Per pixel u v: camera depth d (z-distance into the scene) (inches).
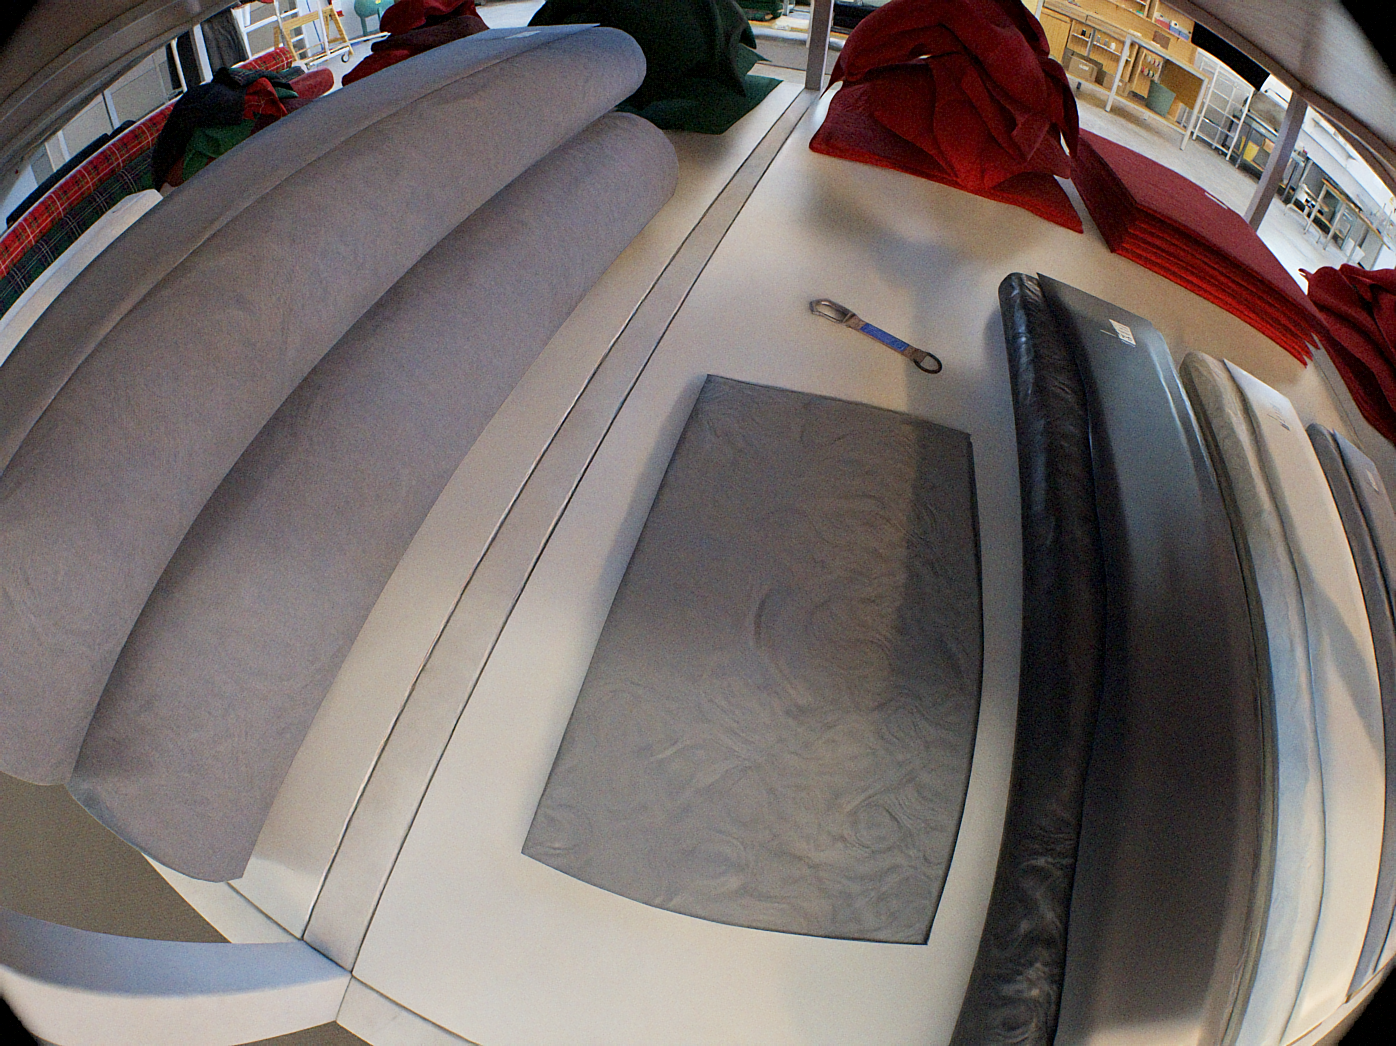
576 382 18.93
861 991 9.24
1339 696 9.83
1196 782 9.33
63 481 5.01
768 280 22.74
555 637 13.88
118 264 7.61
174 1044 3.37
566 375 19.12
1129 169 30.10
